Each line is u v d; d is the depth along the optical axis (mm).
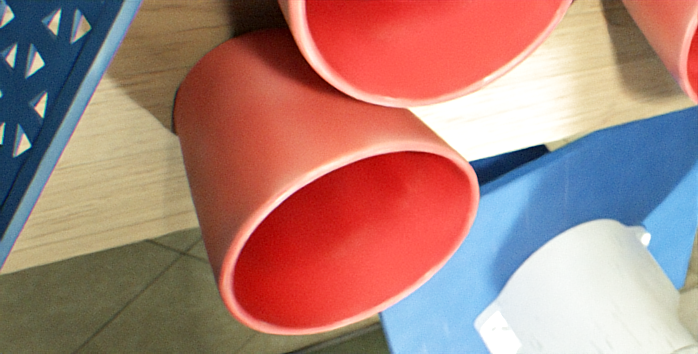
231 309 339
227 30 364
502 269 751
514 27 340
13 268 381
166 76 362
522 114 524
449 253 403
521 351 798
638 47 548
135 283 1664
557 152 692
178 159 394
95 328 1681
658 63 574
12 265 380
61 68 224
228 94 345
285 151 320
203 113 347
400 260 408
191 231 1658
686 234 935
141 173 387
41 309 1570
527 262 763
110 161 374
